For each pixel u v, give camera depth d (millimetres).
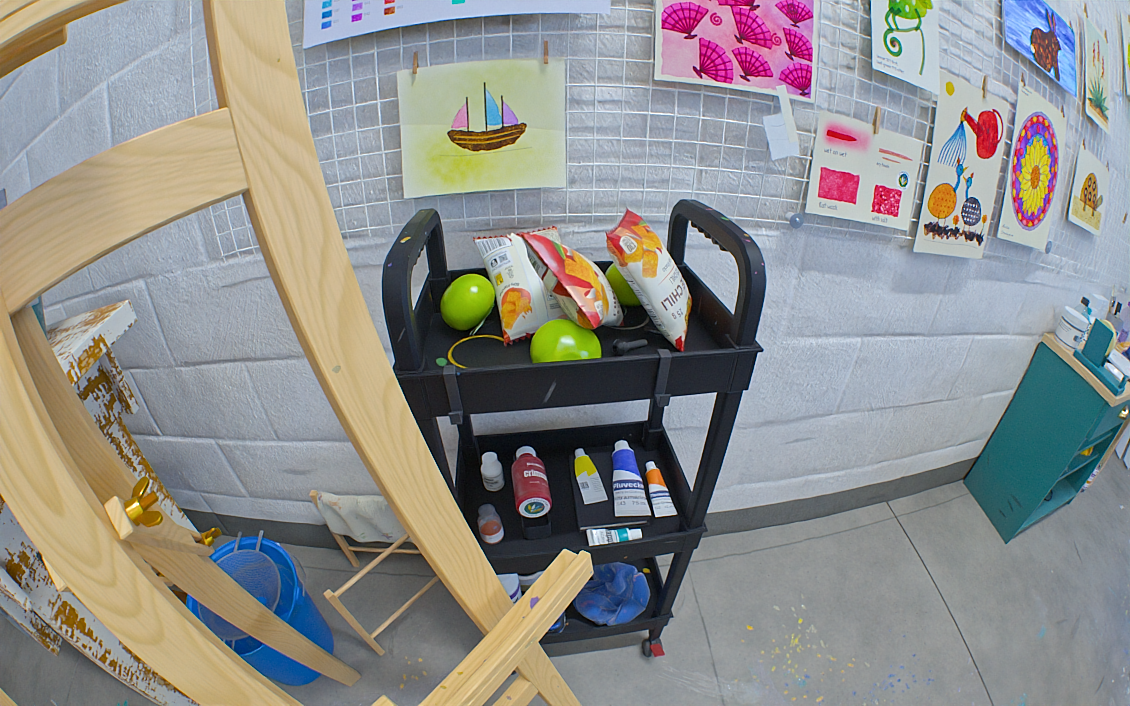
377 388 235
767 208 615
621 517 627
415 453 266
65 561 76
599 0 404
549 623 342
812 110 530
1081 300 721
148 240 509
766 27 437
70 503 83
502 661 293
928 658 699
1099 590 615
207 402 713
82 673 418
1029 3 323
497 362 465
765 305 709
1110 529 782
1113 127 446
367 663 764
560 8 407
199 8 326
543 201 585
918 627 778
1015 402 937
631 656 825
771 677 753
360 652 783
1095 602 591
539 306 502
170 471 817
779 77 474
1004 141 531
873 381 838
